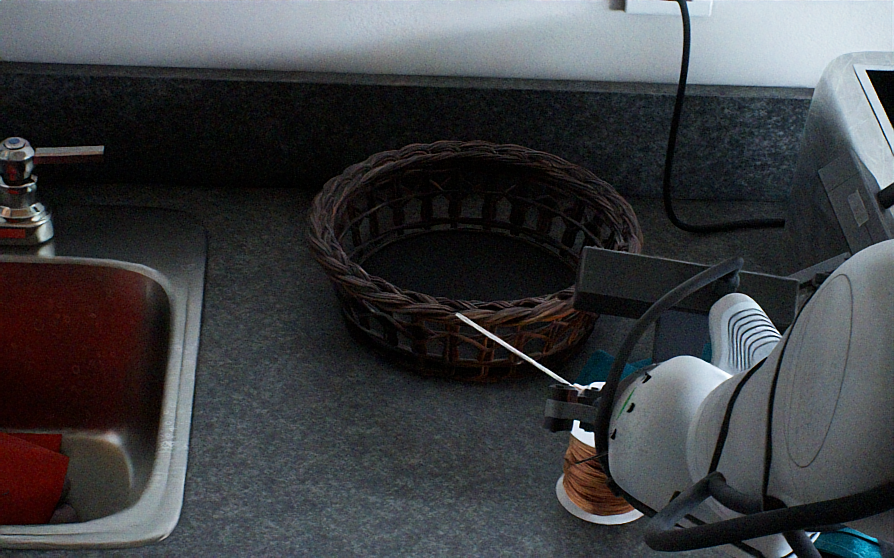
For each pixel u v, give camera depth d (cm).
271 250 160.0
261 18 161.8
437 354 147.7
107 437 161.8
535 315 141.5
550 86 164.8
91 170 166.2
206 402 142.8
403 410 143.6
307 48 163.5
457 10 162.4
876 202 120.0
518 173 160.1
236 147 165.7
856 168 123.0
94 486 157.7
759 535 60.2
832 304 60.4
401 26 162.9
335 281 147.5
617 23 163.8
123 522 131.2
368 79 163.7
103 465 159.7
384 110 164.6
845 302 59.3
